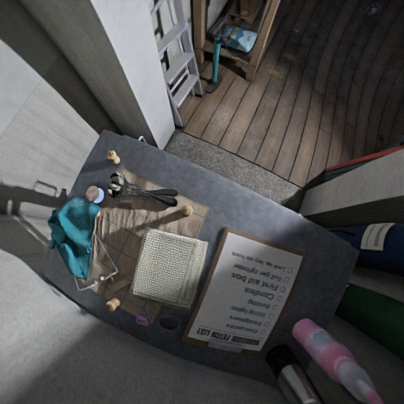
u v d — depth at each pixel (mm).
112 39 454
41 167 775
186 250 440
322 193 1127
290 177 1427
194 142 1462
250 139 1468
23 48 503
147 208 467
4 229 541
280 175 1430
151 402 262
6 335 264
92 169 483
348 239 719
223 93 1529
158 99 986
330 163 1447
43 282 427
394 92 1574
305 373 307
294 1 1754
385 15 1704
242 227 462
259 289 438
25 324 288
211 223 463
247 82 1551
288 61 1612
